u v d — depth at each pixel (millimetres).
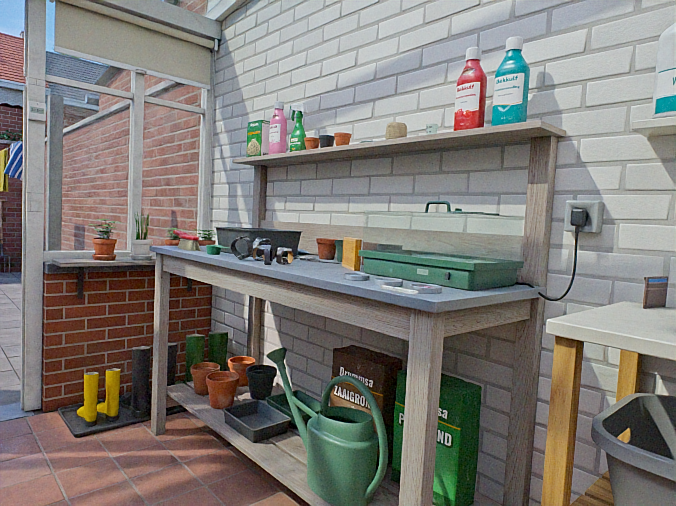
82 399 2393
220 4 2653
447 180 1582
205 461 1911
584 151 1256
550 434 887
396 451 1461
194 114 3012
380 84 1807
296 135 2029
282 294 1386
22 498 1607
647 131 1082
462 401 1289
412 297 984
